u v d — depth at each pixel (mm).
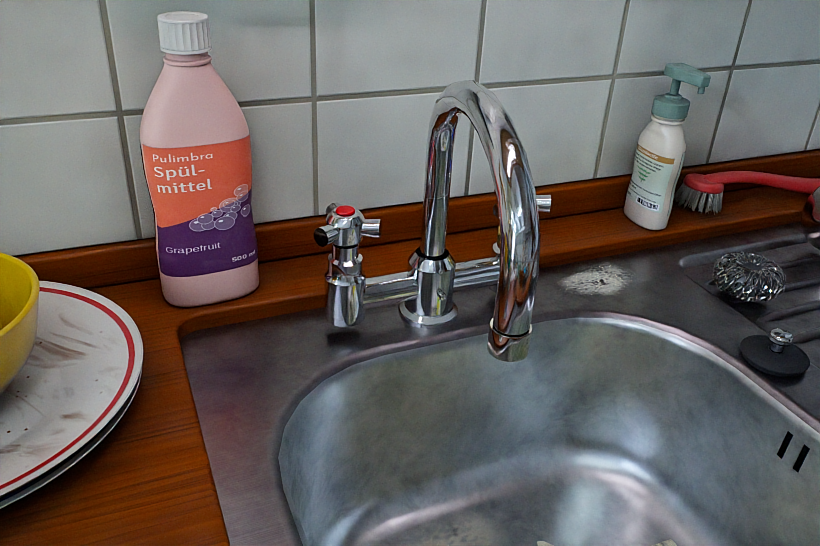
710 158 820
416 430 620
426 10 607
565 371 657
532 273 382
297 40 577
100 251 592
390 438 612
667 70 691
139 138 567
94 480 426
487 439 659
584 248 713
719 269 673
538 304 645
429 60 630
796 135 857
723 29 738
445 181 556
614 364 652
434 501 645
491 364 622
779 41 776
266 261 660
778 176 816
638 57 714
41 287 551
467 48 638
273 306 605
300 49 582
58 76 524
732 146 825
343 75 606
